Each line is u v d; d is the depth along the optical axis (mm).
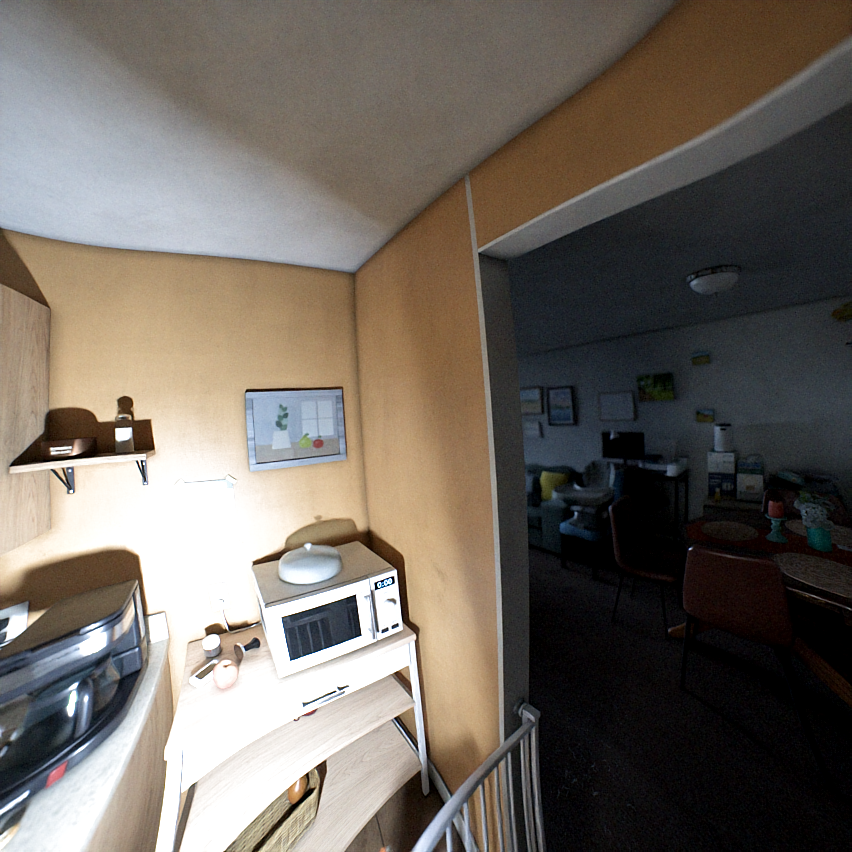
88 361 929
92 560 891
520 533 904
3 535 693
